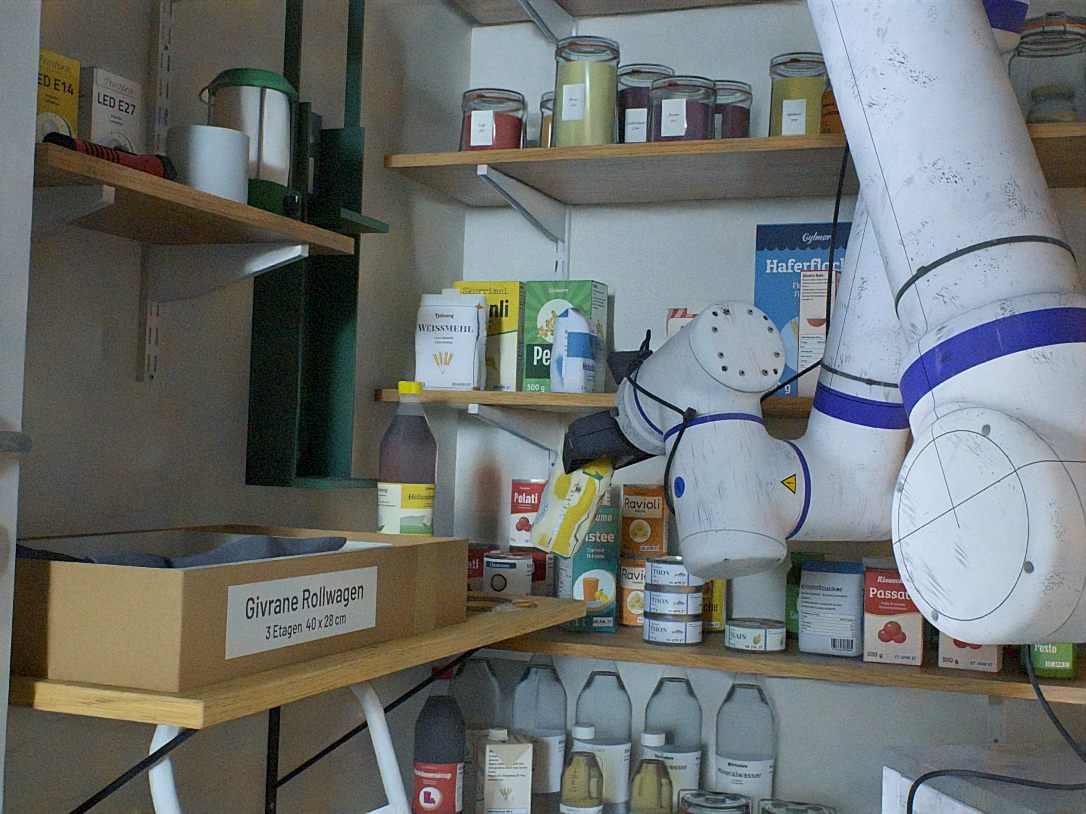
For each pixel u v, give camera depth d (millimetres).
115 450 1581
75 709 1105
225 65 1765
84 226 1490
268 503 1878
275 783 1892
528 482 2228
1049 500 864
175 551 1577
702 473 1322
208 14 1729
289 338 1808
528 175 2125
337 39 2024
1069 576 869
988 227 992
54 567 1140
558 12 2316
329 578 1308
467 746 2239
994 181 1007
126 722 1610
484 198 2336
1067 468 877
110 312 1568
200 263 1593
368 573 1379
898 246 1036
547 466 2361
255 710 1133
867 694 2167
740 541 1293
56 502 1492
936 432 952
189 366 1707
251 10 1817
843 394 1358
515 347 2254
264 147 1569
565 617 1806
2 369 1065
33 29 1090
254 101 1567
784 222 2246
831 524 1368
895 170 1045
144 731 1641
